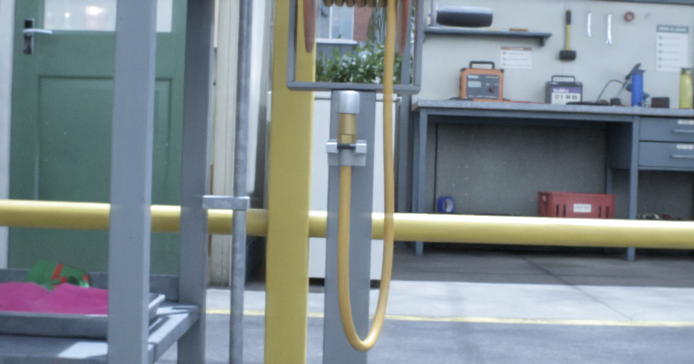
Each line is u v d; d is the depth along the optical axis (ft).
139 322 3.651
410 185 21.144
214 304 11.856
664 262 19.186
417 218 5.667
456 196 21.158
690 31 21.015
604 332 10.716
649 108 18.930
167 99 13.531
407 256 18.928
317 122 13.858
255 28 14.623
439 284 14.629
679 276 16.649
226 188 13.574
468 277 15.665
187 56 5.131
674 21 21.007
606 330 10.854
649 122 19.097
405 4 4.062
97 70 13.476
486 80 20.350
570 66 21.012
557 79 21.017
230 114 13.551
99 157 13.517
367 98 4.358
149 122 3.681
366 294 4.378
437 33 20.840
